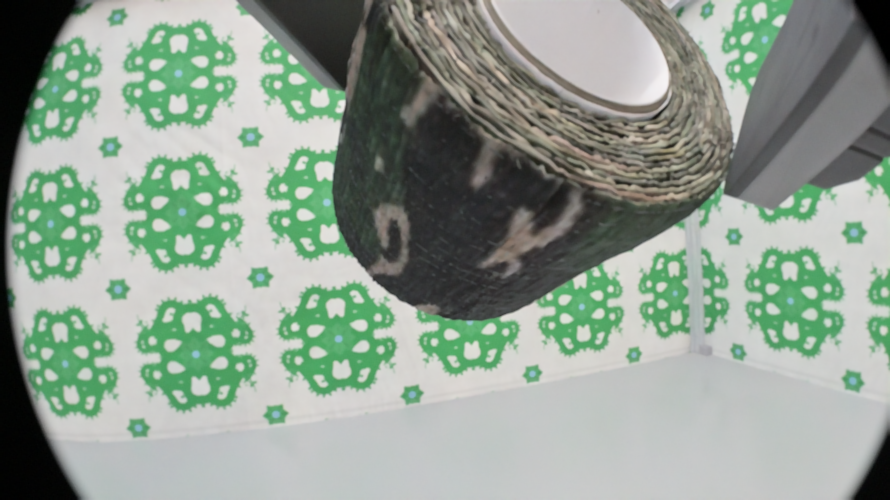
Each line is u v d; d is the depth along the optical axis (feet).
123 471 1.415
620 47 0.210
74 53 1.632
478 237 0.166
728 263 2.267
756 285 2.089
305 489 1.348
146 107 1.744
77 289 1.660
